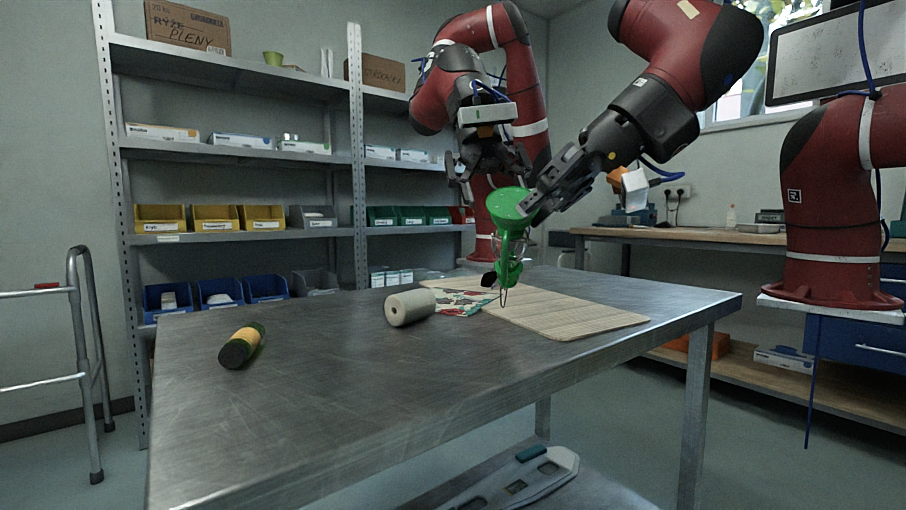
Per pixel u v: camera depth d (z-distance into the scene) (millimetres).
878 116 608
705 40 438
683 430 958
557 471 1149
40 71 1617
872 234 706
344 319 691
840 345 1594
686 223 2654
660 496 1337
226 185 2063
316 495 309
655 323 665
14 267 1625
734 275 2451
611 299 844
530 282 1043
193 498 262
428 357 513
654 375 2316
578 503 1038
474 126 596
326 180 2366
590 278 1103
